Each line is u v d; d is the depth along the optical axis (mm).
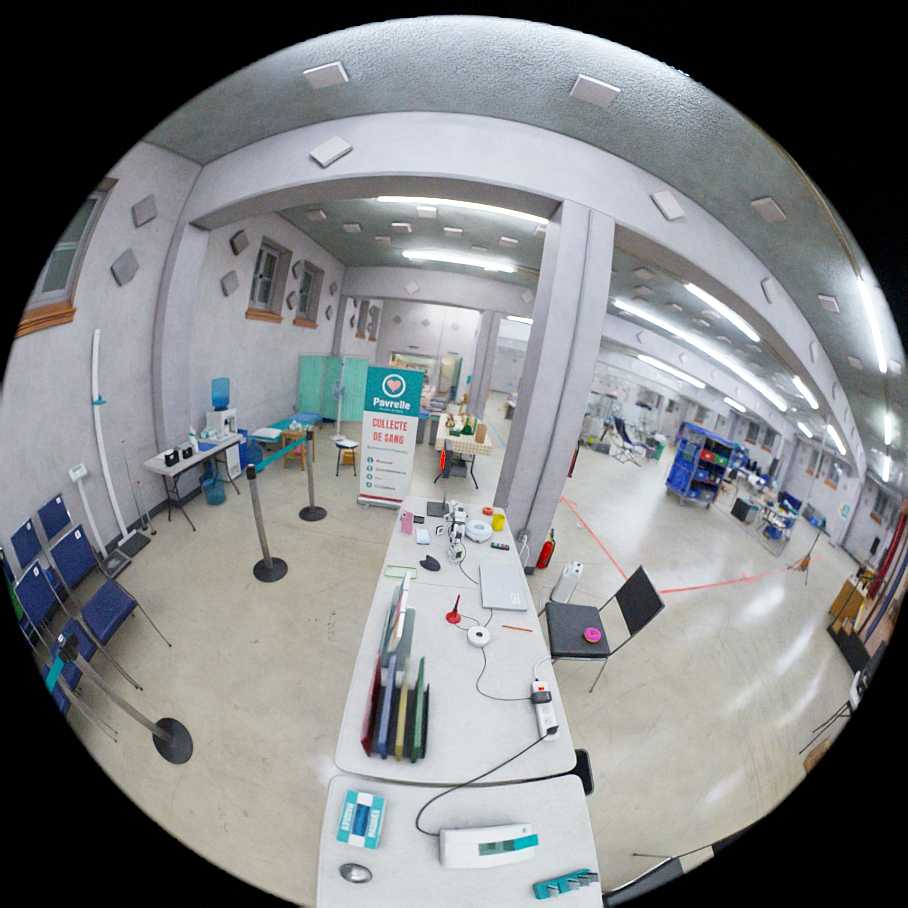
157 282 1253
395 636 797
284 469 3763
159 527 1883
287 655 1359
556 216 1537
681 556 3156
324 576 2114
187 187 780
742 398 7143
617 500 4773
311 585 1985
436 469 4744
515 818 356
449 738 631
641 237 1483
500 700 786
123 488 1491
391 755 540
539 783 475
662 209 1237
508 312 6468
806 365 1644
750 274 1356
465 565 1495
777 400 5840
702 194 956
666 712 1137
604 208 1351
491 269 5282
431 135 1082
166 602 1249
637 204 1287
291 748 808
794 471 8093
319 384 5499
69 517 683
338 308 6274
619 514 4206
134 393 1489
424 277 6073
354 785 415
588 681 1500
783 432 7616
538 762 550
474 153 1184
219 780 402
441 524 1842
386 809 361
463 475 4604
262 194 1188
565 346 1828
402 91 622
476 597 1280
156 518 1970
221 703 855
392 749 561
